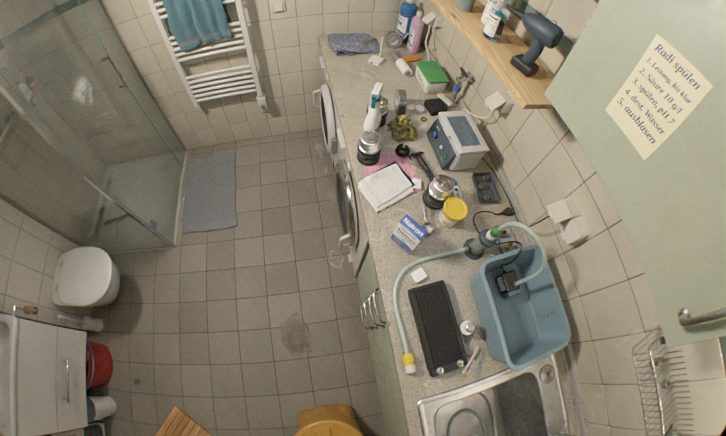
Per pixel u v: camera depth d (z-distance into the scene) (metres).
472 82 1.104
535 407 0.617
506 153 0.976
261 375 1.395
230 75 1.613
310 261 1.756
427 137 1.128
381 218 0.945
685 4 0.127
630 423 0.347
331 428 0.957
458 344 0.703
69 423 0.775
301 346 1.488
